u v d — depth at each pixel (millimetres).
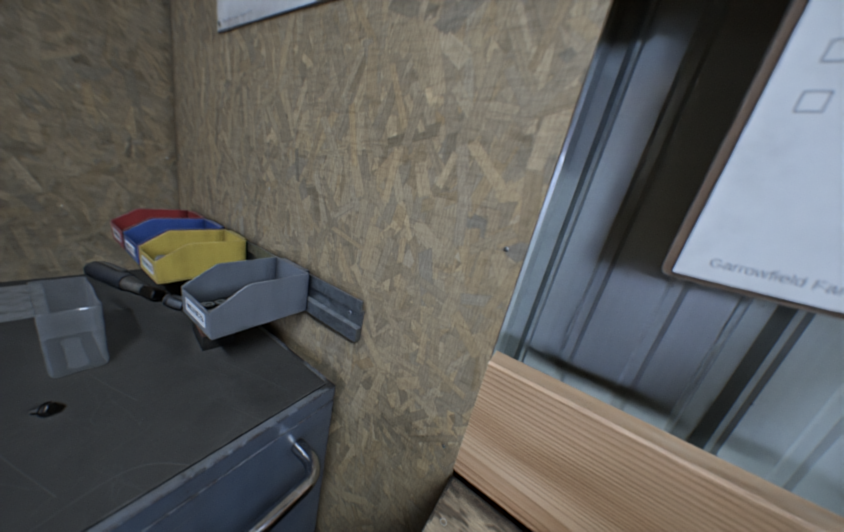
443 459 377
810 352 269
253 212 581
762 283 188
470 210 308
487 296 310
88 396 344
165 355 435
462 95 296
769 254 184
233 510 351
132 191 734
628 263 340
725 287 199
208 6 575
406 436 411
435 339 358
